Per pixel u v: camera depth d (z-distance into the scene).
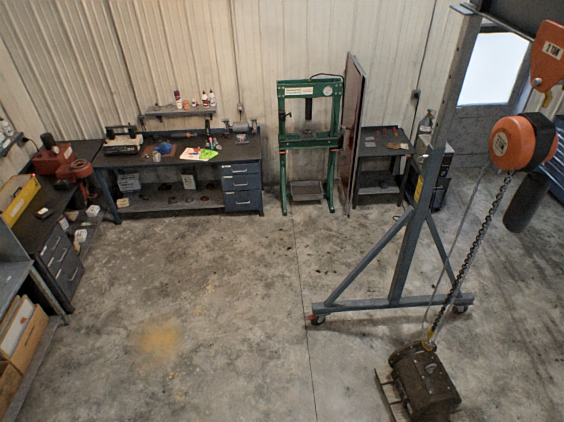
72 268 3.755
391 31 4.096
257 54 4.163
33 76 4.156
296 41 4.102
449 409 2.641
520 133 1.456
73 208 4.669
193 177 4.846
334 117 4.238
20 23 3.809
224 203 4.653
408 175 4.797
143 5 3.775
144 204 4.739
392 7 3.945
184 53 4.105
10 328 2.997
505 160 1.537
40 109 4.404
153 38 3.985
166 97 4.412
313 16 3.950
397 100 4.632
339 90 4.023
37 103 4.355
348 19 3.989
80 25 3.858
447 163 4.290
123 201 4.674
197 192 4.912
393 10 3.964
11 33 3.862
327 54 4.214
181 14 3.854
